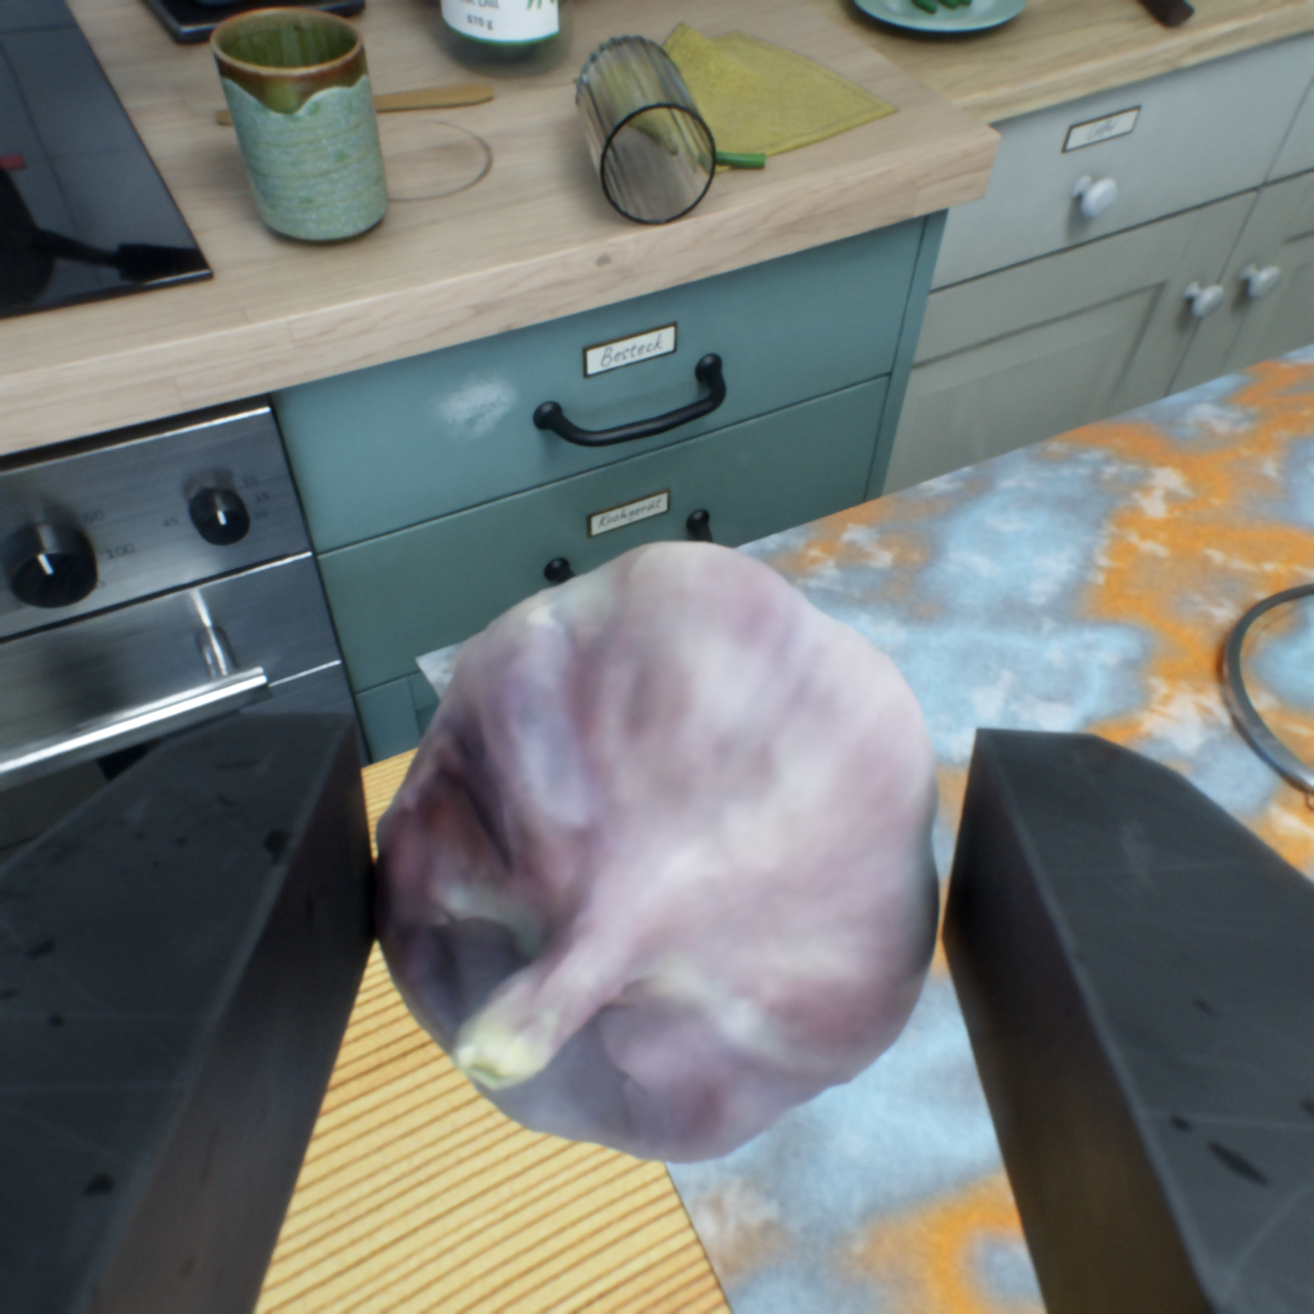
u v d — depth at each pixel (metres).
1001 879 0.095
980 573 0.633
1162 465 0.700
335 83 0.586
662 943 0.090
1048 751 0.100
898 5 1.018
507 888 0.094
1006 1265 0.412
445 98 0.760
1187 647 0.603
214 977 0.078
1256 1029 0.076
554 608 0.108
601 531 0.850
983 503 0.683
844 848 0.097
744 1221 0.417
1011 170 1.019
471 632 0.860
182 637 0.710
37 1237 0.064
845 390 0.877
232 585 0.700
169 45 0.803
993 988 0.098
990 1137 0.439
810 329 0.815
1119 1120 0.072
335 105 0.592
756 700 0.098
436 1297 0.404
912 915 0.103
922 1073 0.453
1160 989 0.078
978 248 1.064
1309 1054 0.075
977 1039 0.102
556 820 0.095
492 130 0.744
